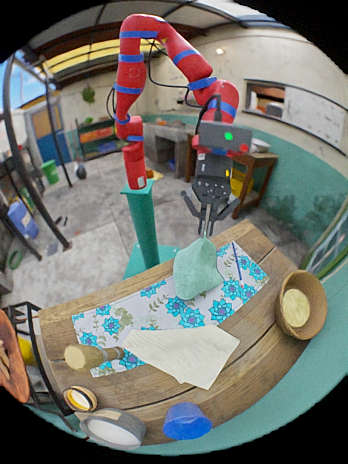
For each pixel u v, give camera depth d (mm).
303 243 1322
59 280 1075
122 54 169
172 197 1992
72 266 1201
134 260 1269
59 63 682
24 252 1259
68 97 2178
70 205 1940
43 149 2766
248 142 134
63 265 1199
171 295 334
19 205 1138
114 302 315
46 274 1098
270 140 1280
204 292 336
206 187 268
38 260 1200
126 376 182
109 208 1842
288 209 1429
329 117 443
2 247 1091
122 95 305
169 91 2368
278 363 162
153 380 180
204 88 232
